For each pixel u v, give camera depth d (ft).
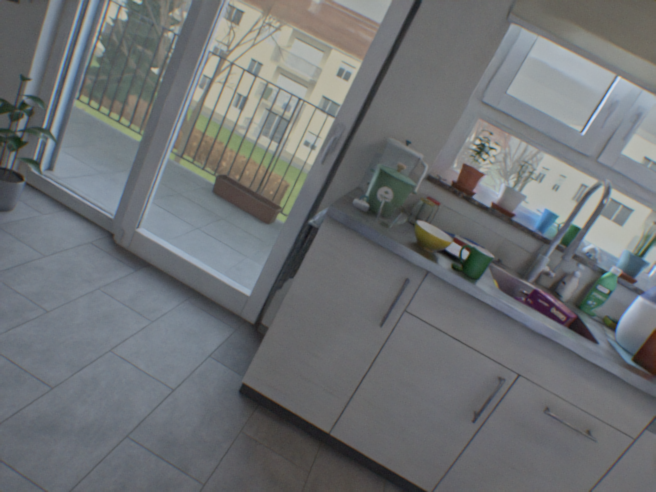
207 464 5.281
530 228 6.857
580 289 6.860
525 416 5.514
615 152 6.826
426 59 6.663
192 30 7.638
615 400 5.241
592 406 5.314
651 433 5.232
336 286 5.675
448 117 6.769
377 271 5.522
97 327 6.407
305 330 5.893
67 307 6.475
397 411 5.862
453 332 5.483
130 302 7.234
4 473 4.158
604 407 5.286
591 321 6.381
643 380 5.024
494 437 5.657
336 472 6.082
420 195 7.074
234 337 7.695
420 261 5.278
